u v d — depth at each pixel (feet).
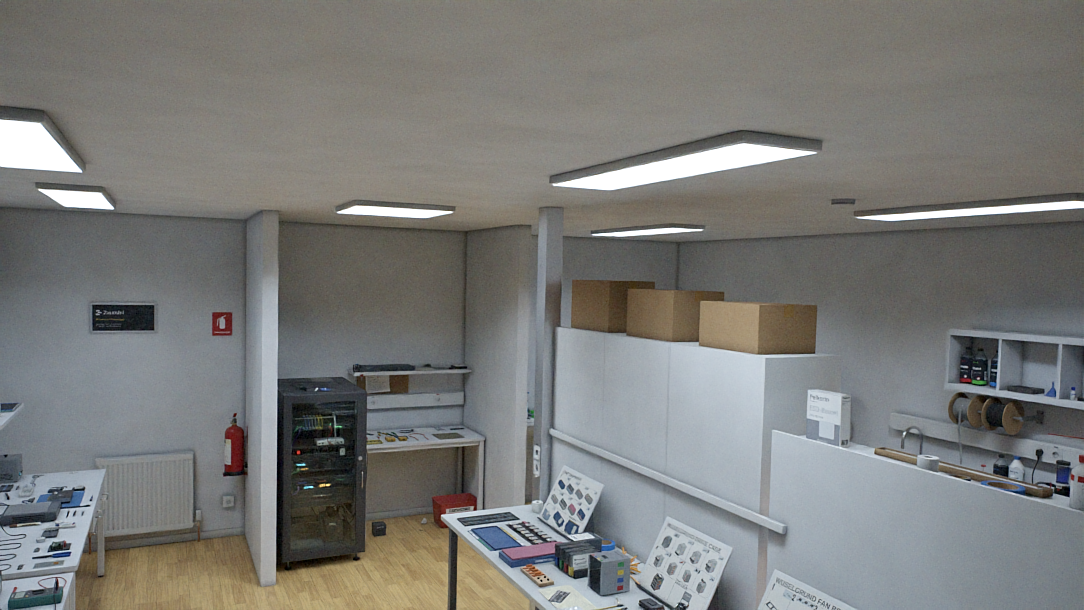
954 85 5.256
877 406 19.396
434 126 7.156
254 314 18.903
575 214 16.496
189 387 20.394
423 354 23.133
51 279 18.915
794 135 7.158
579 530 12.902
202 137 8.061
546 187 11.733
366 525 22.186
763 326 10.161
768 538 9.707
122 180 12.207
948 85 5.260
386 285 22.530
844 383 20.339
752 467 9.972
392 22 4.234
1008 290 16.382
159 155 9.417
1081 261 15.076
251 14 4.160
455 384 23.627
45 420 19.024
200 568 18.684
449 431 22.740
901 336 18.764
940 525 7.552
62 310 19.051
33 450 18.950
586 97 5.867
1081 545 6.389
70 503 15.321
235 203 15.871
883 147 7.661
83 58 5.121
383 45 4.664
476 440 21.908
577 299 14.597
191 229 20.205
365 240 22.192
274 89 5.859
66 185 12.955
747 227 19.066
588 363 13.843
